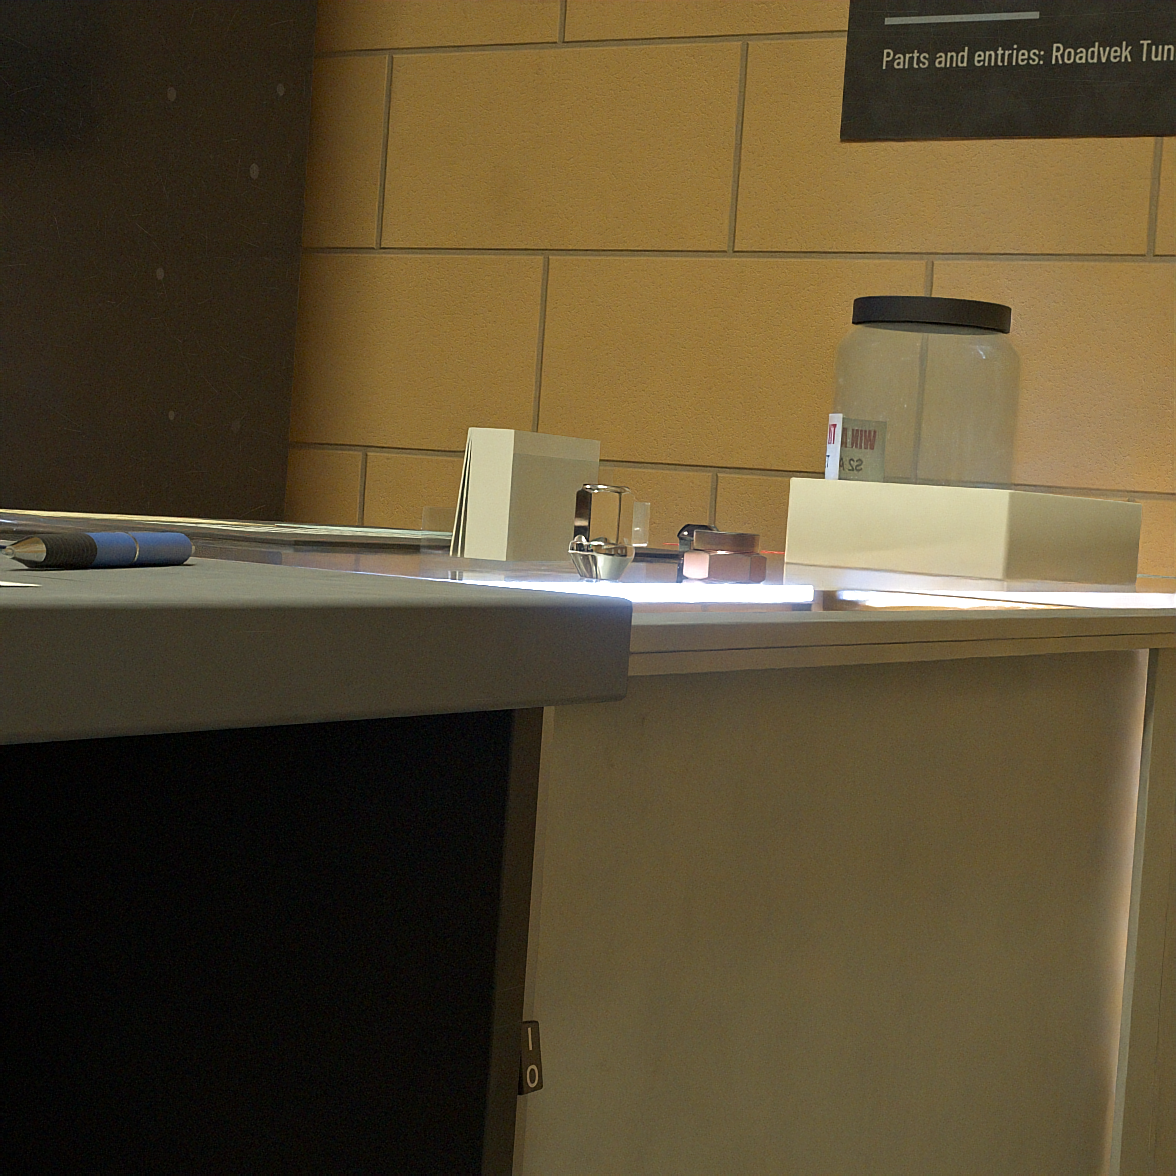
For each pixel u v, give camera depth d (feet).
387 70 8.348
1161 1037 4.681
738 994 3.269
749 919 3.280
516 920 2.525
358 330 8.402
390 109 8.341
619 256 7.891
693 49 7.761
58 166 6.723
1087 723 4.390
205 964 2.688
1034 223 7.194
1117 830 4.580
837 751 3.481
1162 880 4.612
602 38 7.927
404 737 2.558
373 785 2.577
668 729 3.046
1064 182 7.149
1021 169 7.215
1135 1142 4.591
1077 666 4.321
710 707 3.138
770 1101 3.379
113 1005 2.753
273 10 7.464
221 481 7.421
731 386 7.688
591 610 2.412
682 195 7.778
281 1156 2.634
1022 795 4.134
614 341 7.899
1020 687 4.087
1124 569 4.985
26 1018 2.817
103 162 6.874
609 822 2.937
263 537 3.582
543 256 8.034
